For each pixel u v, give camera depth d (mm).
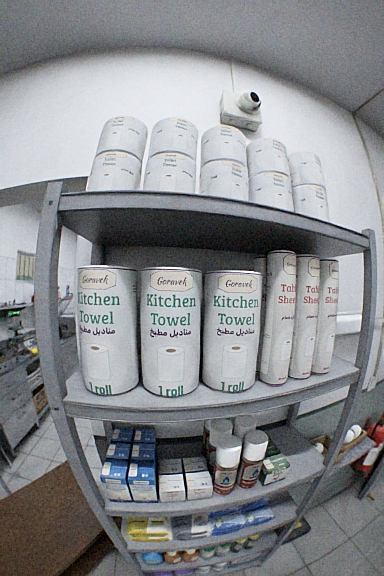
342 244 351
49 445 1259
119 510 255
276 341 335
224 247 502
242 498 317
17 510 342
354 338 686
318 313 374
